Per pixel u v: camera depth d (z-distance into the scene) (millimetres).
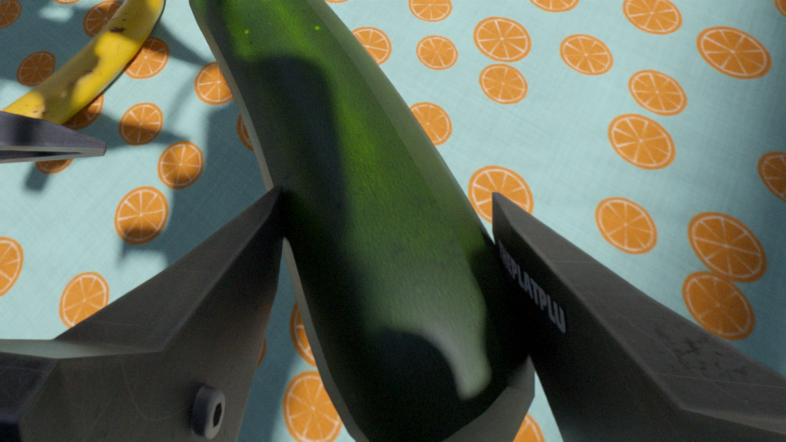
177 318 72
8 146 111
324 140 117
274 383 233
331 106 122
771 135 267
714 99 282
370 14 347
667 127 276
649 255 242
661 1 322
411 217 100
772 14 307
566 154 275
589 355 69
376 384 86
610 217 254
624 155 271
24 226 292
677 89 288
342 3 356
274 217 108
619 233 250
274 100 131
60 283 271
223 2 154
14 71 359
